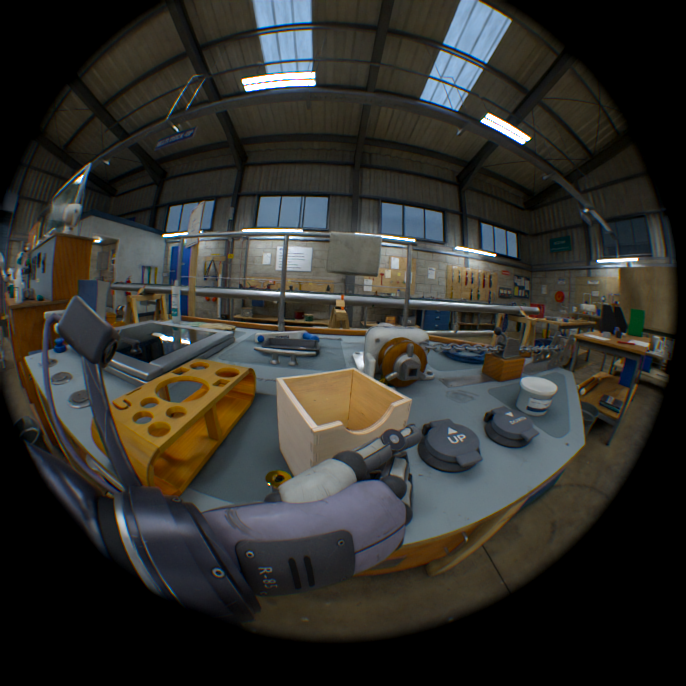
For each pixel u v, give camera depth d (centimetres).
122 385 30.2
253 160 530.0
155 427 15.9
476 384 49.7
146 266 442.0
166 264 518.9
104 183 420.1
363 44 189.0
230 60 199.2
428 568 25.9
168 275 522.8
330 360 71.6
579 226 313.7
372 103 151.1
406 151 485.3
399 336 56.0
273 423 33.5
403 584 21.0
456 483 18.2
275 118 403.0
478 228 554.8
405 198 547.0
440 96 287.6
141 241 407.8
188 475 15.9
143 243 417.3
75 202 59.4
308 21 134.1
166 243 517.6
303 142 502.9
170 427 16.4
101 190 422.4
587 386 87.4
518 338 449.9
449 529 10.9
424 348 56.0
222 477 18.5
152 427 15.5
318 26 142.3
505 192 554.0
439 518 13.1
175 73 177.0
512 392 41.0
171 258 519.8
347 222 548.9
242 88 288.1
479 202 554.6
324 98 148.4
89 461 32.0
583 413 65.7
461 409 38.0
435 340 102.9
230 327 96.6
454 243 560.3
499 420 26.8
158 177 488.4
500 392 42.5
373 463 8.2
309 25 141.4
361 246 103.3
